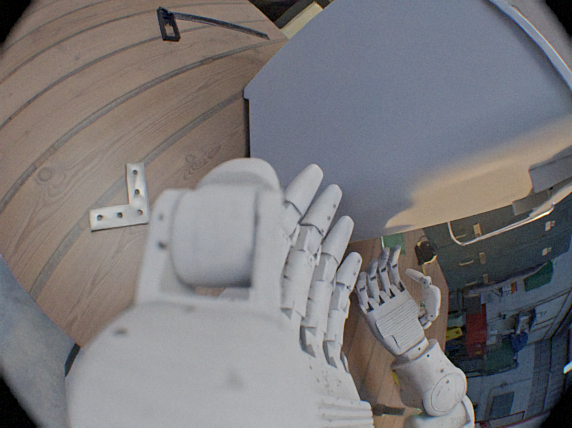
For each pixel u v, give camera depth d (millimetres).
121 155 185
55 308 105
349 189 170
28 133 107
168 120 232
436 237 1275
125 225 171
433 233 1266
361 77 166
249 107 305
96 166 164
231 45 349
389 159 144
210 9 341
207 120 271
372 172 154
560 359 1356
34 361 280
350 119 171
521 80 68
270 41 450
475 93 96
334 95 187
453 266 1378
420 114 127
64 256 125
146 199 191
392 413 296
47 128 125
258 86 296
